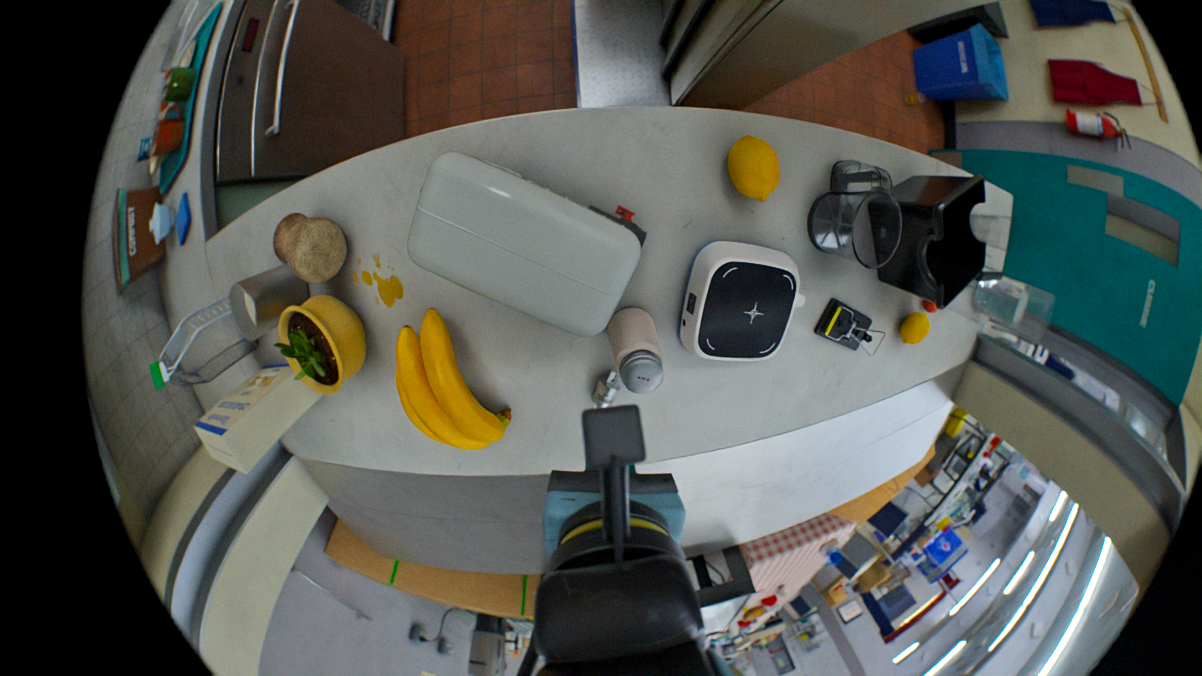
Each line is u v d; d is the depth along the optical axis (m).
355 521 0.412
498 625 1.007
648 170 0.285
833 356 0.427
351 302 0.267
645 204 0.298
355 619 0.459
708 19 0.471
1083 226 0.405
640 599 0.077
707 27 0.487
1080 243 0.440
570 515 0.129
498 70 0.863
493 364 0.332
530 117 0.245
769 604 1.535
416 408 0.241
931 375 0.534
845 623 2.058
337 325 0.224
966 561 6.639
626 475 0.108
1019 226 0.796
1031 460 0.317
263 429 0.162
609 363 0.358
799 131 0.292
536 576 0.807
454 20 0.724
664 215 0.305
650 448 0.425
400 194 0.242
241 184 0.224
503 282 0.180
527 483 0.416
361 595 0.581
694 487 0.484
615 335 0.292
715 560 2.558
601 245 0.182
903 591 5.921
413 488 0.390
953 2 0.136
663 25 0.691
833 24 0.308
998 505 7.119
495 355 0.328
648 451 0.427
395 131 0.794
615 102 0.868
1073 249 0.488
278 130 0.261
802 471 0.540
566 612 0.071
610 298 0.199
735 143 0.288
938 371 0.538
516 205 0.165
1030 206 0.701
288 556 0.185
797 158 0.304
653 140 0.275
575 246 0.180
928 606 4.915
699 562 1.094
